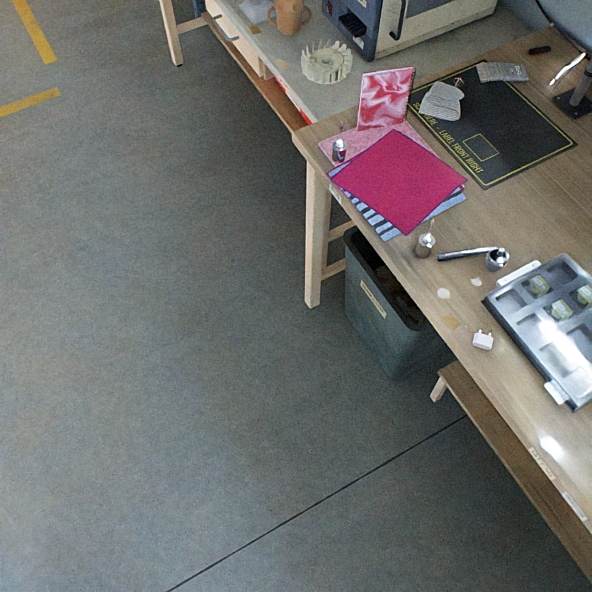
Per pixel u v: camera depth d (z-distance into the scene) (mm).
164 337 2001
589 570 1445
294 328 2013
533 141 1343
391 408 1866
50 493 1748
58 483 1762
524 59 1488
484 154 1325
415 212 1238
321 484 1751
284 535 1681
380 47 1527
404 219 1230
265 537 1679
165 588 1617
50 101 2586
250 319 2032
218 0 1718
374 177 1286
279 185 2331
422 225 1231
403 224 1225
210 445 1814
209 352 1971
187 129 2491
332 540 1673
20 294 2093
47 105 2574
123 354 1971
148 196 2311
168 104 2568
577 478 969
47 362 1960
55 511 1722
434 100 1403
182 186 2334
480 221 1234
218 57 2719
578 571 1626
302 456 1794
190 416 1861
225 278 2117
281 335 2000
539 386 1050
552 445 997
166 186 2335
